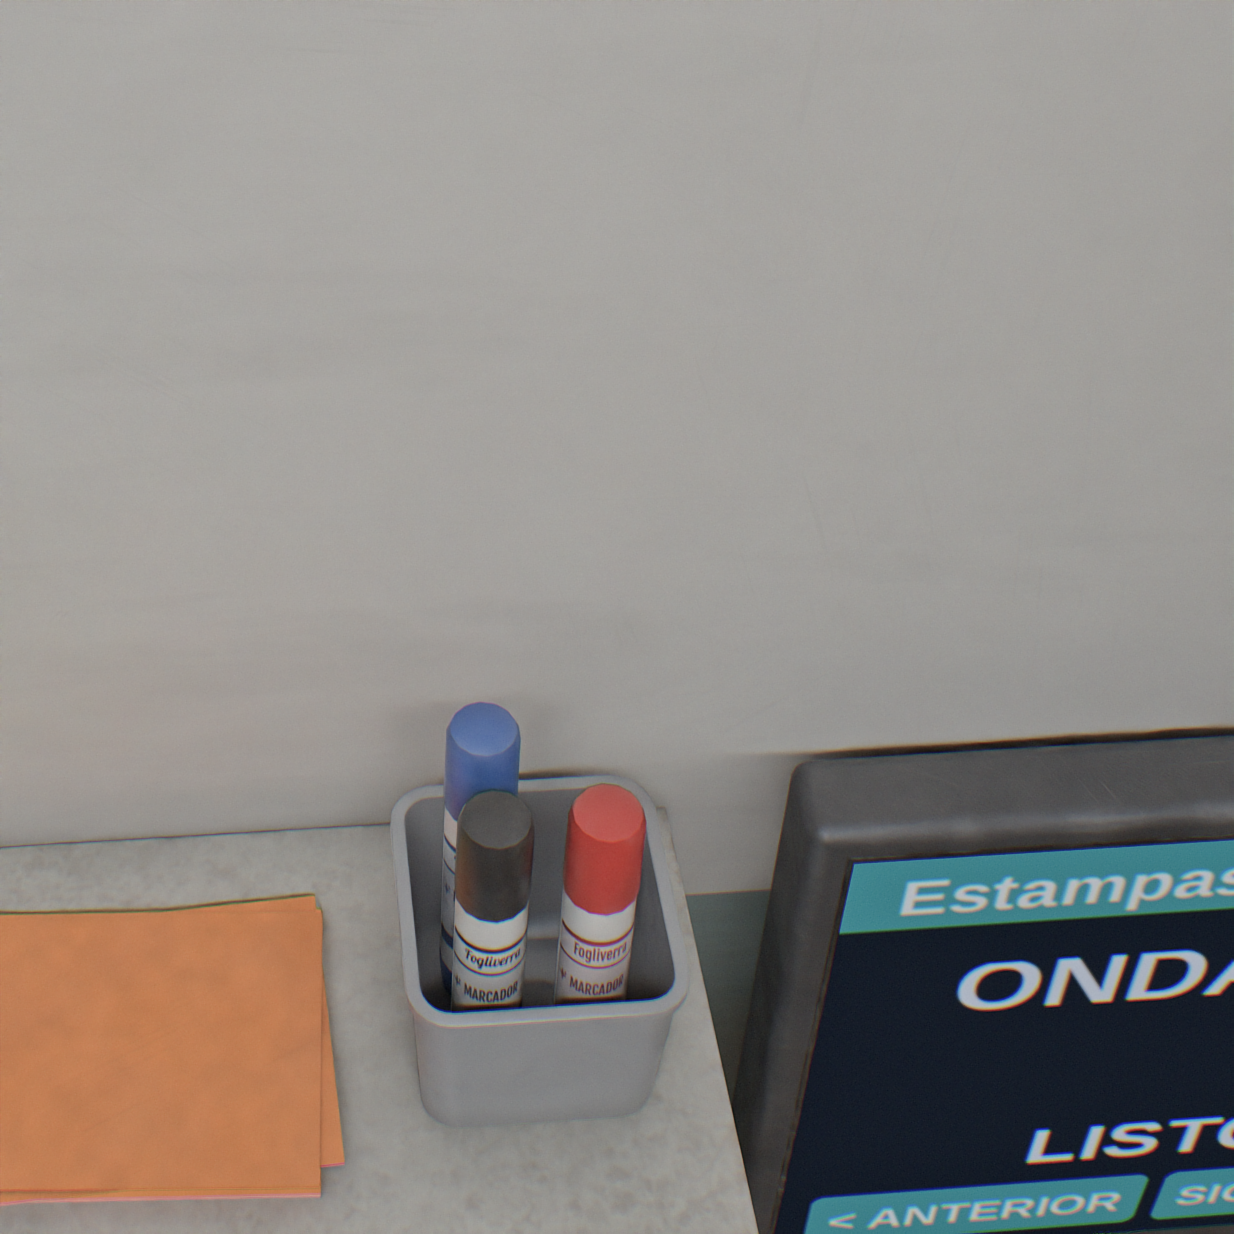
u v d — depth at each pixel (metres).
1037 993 0.750
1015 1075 0.781
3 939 0.750
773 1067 0.771
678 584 0.745
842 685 0.784
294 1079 0.708
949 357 0.692
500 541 0.726
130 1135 0.692
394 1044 0.731
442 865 0.745
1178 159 0.650
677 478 0.715
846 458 0.715
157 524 0.709
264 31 0.599
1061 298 0.680
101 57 0.600
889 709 0.794
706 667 0.772
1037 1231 0.851
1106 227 0.664
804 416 0.702
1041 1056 0.775
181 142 0.619
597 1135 0.705
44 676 0.749
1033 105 0.634
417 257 0.651
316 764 0.788
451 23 0.602
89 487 0.697
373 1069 0.724
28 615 0.730
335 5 0.595
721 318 0.674
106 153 0.619
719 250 0.658
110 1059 0.714
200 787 0.791
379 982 0.751
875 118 0.633
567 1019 0.658
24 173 0.621
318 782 0.794
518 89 0.617
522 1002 0.740
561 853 0.746
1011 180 0.650
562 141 0.629
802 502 0.726
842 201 0.650
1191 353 0.699
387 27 0.601
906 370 0.694
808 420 0.703
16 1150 0.688
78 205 0.629
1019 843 0.700
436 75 0.612
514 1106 0.695
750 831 0.832
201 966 0.742
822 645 0.770
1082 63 0.627
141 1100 0.702
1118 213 0.661
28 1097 0.703
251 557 0.721
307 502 0.708
